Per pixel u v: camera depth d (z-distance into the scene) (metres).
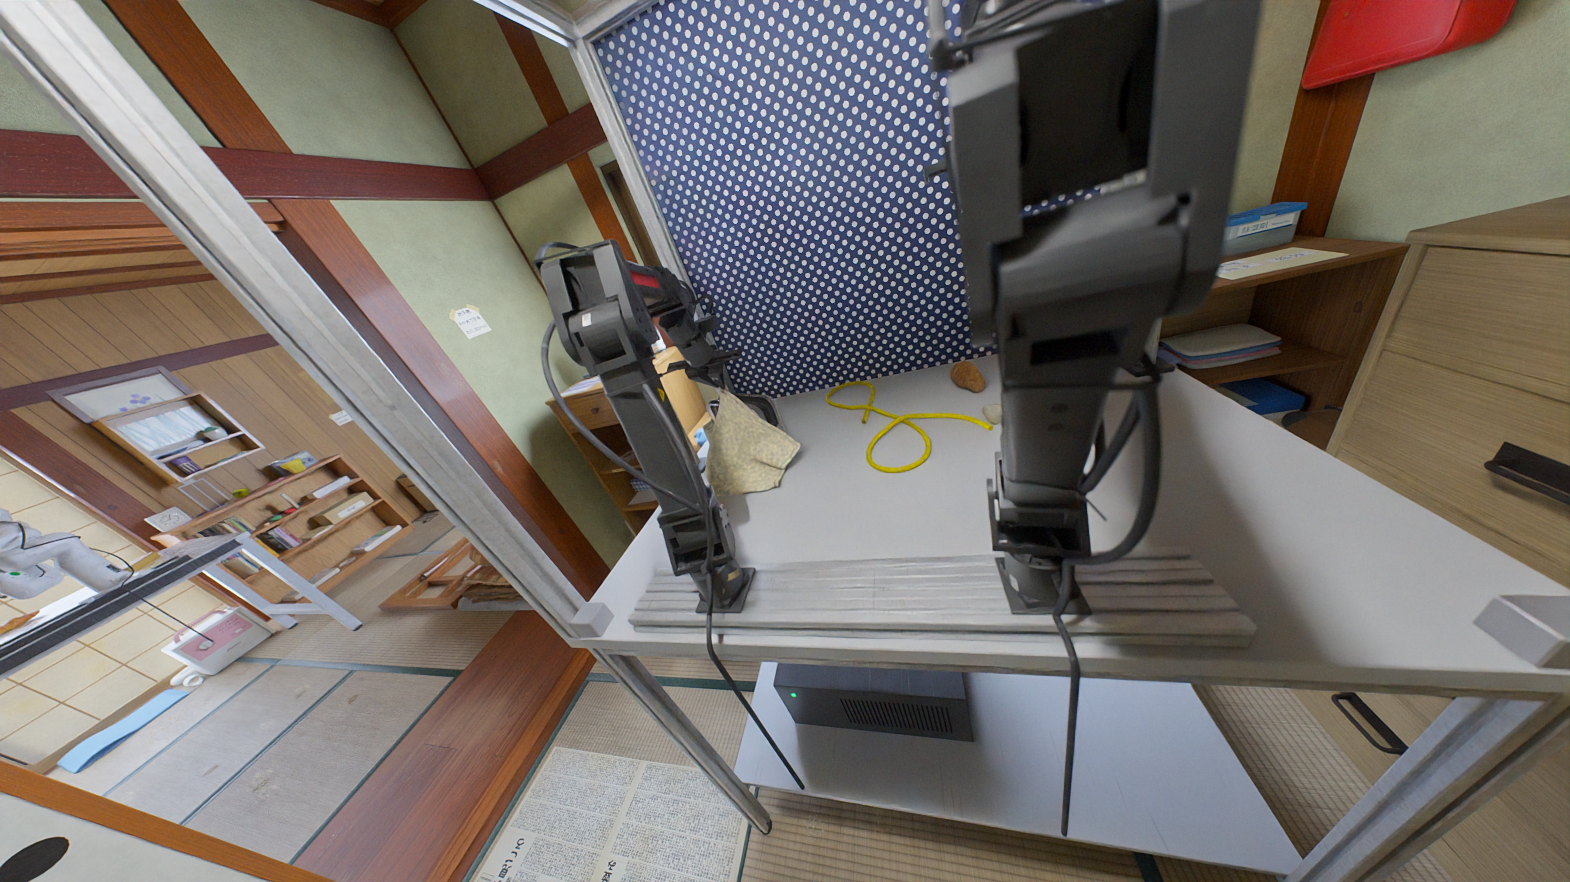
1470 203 0.787
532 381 1.580
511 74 1.307
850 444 0.813
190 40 0.897
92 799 0.679
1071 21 0.129
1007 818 0.720
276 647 2.475
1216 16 0.112
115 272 2.295
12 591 1.652
